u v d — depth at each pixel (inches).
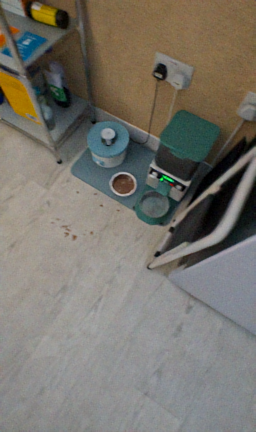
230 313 32.38
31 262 39.46
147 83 36.04
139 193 44.46
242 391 33.08
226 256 17.84
